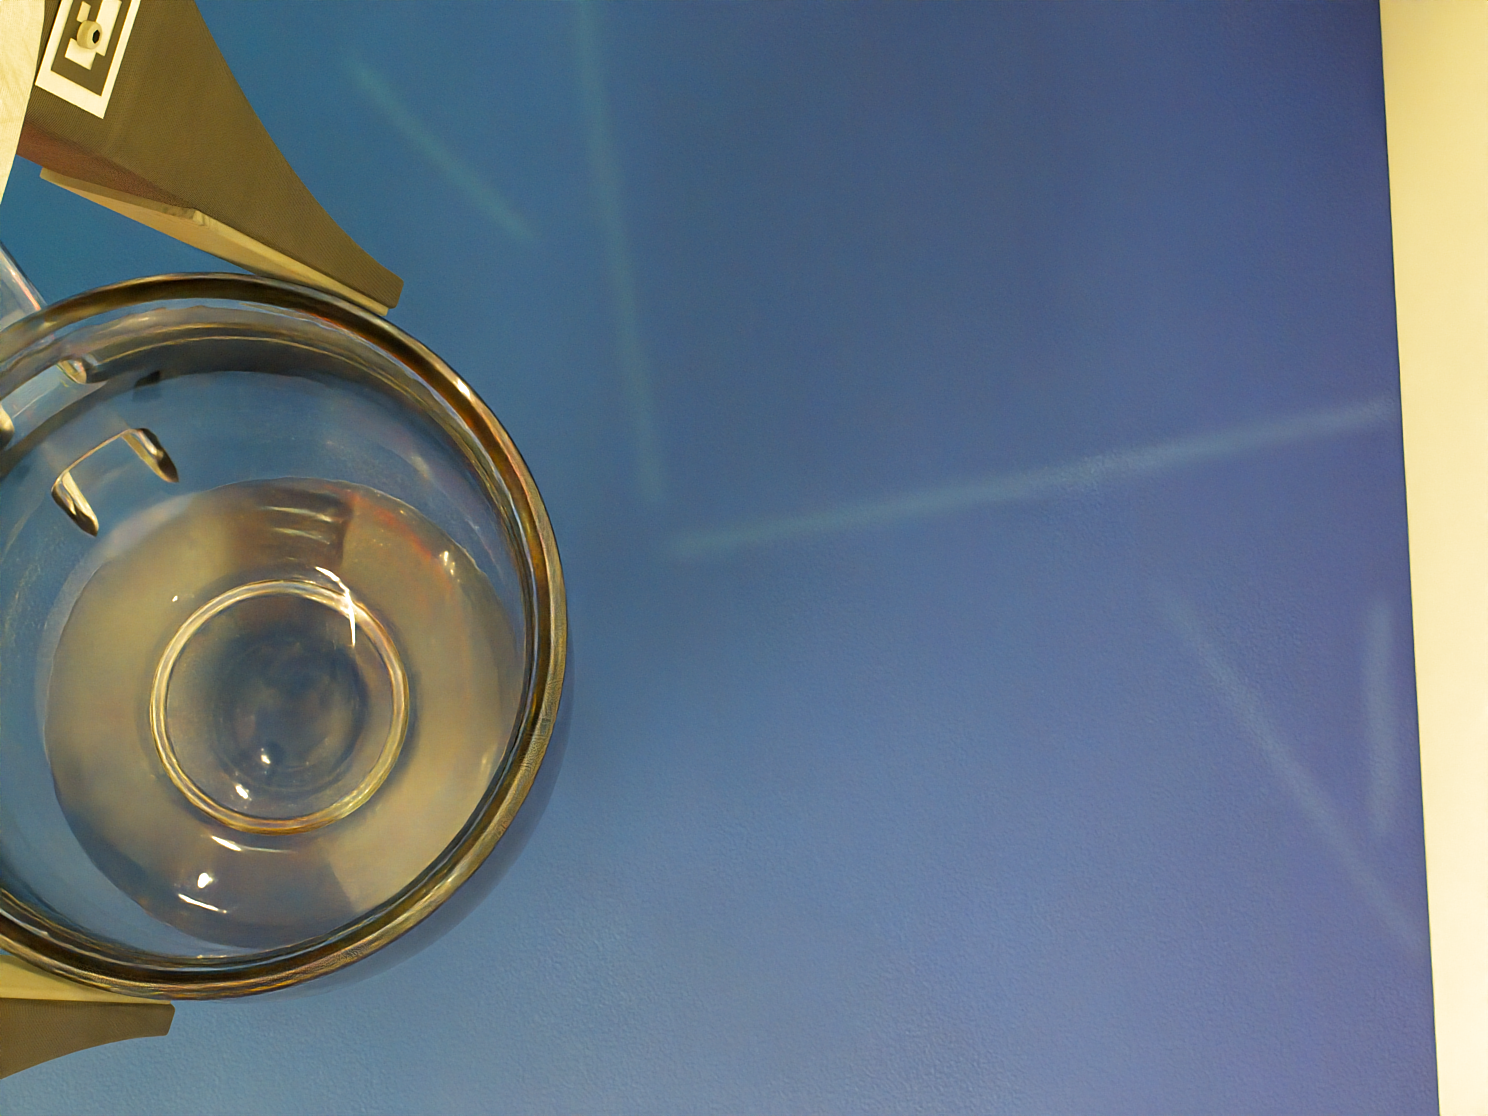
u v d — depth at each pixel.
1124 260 0.604
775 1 0.608
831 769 0.594
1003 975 0.590
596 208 0.604
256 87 0.606
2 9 0.389
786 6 0.608
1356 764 0.594
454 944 0.591
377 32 0.607
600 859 0.592
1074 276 0.603
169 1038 0.589
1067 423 0.600
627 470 0.599
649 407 0.600
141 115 0.431
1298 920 0.592
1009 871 0.592
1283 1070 0.589
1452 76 0.550
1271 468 0.600
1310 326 0.602
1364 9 0.608
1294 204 0.605
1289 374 0.602
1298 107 0.607
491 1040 0.589
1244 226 0.604
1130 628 0.597
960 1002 0.590
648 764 0.594
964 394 0.601
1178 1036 0.589
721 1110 0.588
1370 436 0.600
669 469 0.599
